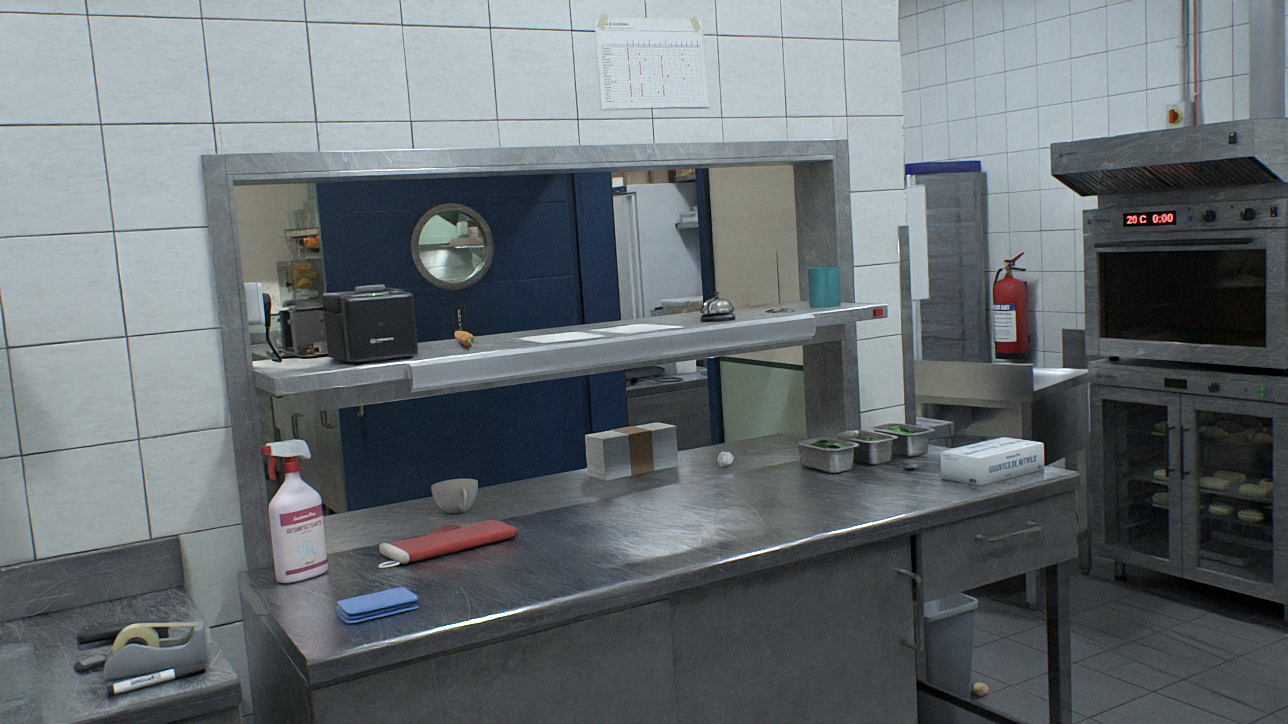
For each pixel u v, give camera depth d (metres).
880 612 2.399
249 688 2.303
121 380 2.144
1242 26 4.536
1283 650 3.747
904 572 2.400
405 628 1.872
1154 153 3.874
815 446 2.816
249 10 2.214
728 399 3.723
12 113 2.024
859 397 3.068
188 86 2.167
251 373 2.251
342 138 2.321
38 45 2.037
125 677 1.743
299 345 6.763
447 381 2.235
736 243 3.578
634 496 2.691
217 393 2.233
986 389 4.241
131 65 2.115
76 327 2.099
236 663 2.287
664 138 2.705
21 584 2.066
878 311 2.811
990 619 4.202
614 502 2.645
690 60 2.724
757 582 2.229
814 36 2.908
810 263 3.084
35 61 2.036
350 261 4.135
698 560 2.142
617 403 4.759
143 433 2.170
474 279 4.362
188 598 2.128
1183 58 4.748
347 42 2.313
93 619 2.040
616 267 4.712
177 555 2.198
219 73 2.194
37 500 2.086
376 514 2.683
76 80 2.071
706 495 2.653
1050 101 5.389
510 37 2.490
